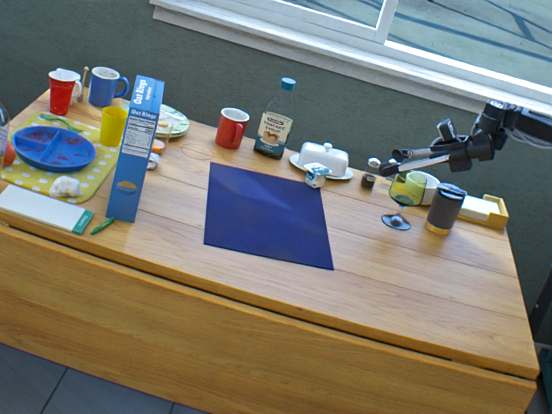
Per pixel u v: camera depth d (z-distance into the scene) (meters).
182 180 2.192
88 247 1.804
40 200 1.885
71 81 2.320
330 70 2.900
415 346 1.775
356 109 2.934
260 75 2.943
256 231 2.039
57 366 2.402
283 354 1.778
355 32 2.955
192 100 2.990
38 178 1.984
